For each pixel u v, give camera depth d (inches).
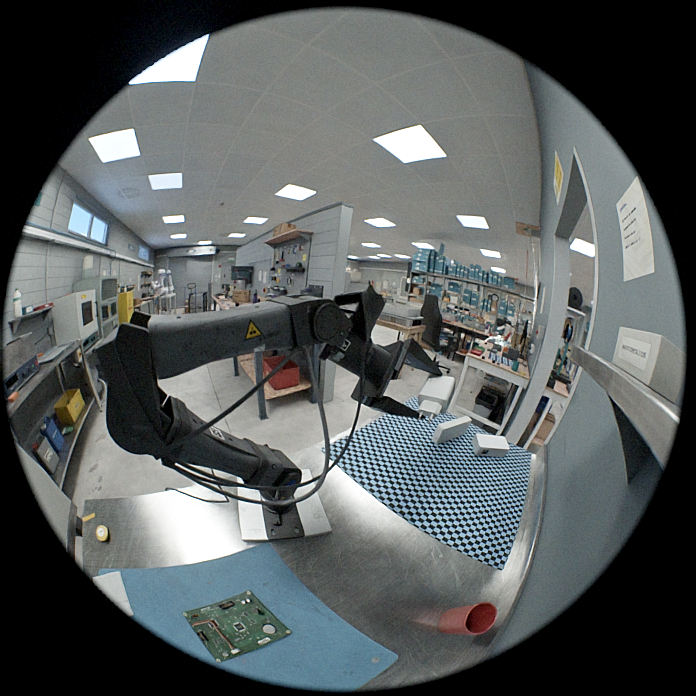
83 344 30.97
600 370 2.47
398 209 130.83
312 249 79.66
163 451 4.60
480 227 114.71
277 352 118.57
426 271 194.03
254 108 24.86
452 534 10.28
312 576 7.26
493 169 42.64
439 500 14.39
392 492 15.89
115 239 66.12
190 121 18.50
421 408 12.61
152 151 22.03
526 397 47.87
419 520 12.47
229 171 68.25
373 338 204.46
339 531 11.66
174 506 9.00
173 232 157.86
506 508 11.08
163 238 168.83
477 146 33.48
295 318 8.51
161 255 228.94
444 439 22.73
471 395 106.13
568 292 32.20
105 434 31.07
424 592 5.33
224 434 8.64
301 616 3.60
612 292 5.37
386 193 105.15
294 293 93.43
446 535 10.34
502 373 58.51
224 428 62.87
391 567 8.17
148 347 4.08
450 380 13.26
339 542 10.60
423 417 12.97
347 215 66.41
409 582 6.55
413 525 12.05
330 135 48.16
